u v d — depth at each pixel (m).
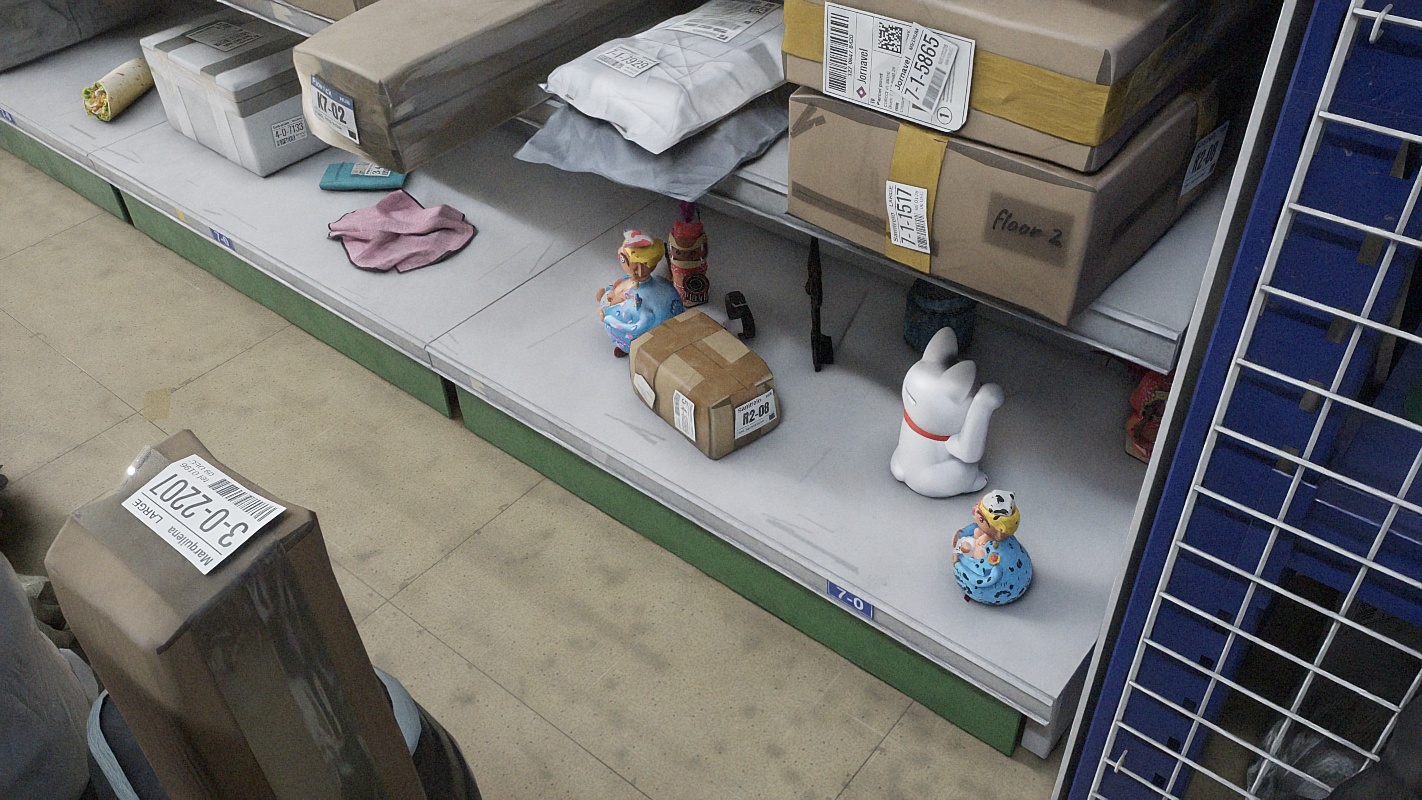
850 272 1.678
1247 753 1.255
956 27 0.833
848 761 1.262
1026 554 1.197
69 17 2.349
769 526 1.301
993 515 1.144
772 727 1.298
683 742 1.287
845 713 1.309
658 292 1.502
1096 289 0.916
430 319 1.622
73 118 2.138
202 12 2.511
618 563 1.491
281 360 1.839
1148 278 0.955
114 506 0.397
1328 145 0.572
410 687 1.354
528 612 1.434
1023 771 1.247
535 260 1.728
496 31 1.144
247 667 0.387
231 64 1.887
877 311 1.604
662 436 1.421
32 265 2.074
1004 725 1.221
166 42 1.963
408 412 1.732
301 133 1.956
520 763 1.273
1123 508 1.305
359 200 1.878
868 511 1.314
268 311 1.943
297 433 1.704
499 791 1.248
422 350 1.594
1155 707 0.864
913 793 1.231
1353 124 0.547
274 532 0.382
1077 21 0.798
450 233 1.784
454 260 1.735
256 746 0.404
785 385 1.488
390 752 0.471
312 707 0.420
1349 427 1.389
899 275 1.657
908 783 1.240
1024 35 0.804
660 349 1.409
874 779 1.245
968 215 0.900
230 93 1.846
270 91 1.883
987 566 1.170
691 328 1.435
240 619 0.377
